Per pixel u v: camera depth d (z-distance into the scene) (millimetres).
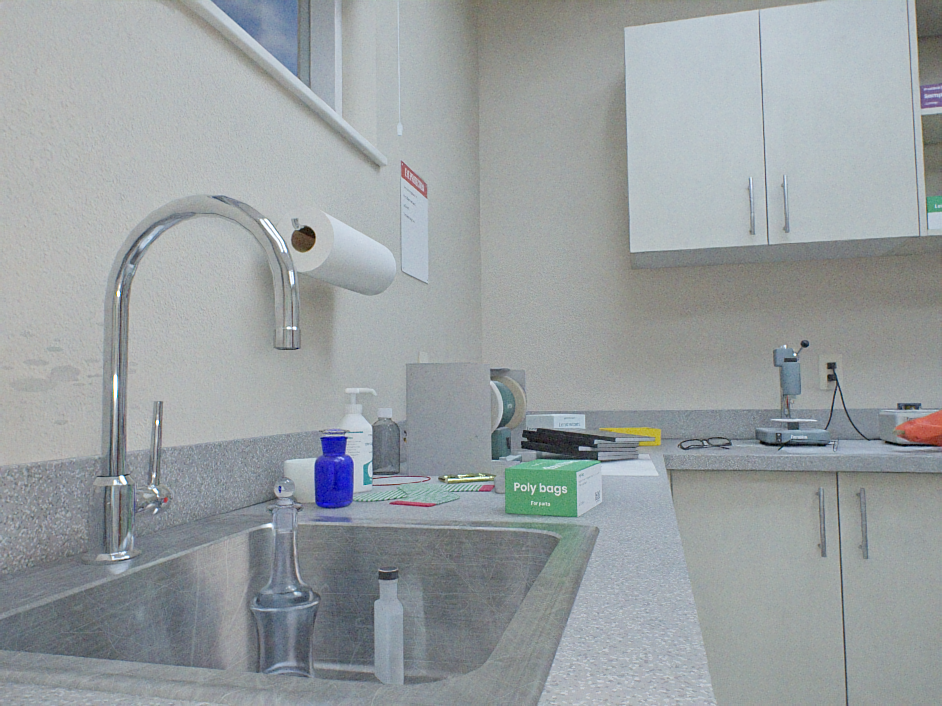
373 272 1280
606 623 501
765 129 2139
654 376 2485
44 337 727
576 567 646
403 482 1327
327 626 886
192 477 925
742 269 2436
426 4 2070
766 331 2406
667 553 715
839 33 2105
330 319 1384
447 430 1423
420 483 1284
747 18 2170
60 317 747
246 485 1048
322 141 1371
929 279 2297
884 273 2330
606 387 2523
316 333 1324
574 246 2580
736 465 1822
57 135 750
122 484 701
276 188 1194
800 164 2109
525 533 842
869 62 2080
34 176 720
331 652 881
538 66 2652
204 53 1007
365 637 873
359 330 1522
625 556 705
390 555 879
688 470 1887
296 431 1238
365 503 1074
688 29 2211
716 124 2174
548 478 947
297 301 676
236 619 819
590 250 2565
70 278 762
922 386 2284
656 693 383
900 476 1766
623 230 2541
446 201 2221
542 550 829
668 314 2486
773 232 2116
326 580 894
